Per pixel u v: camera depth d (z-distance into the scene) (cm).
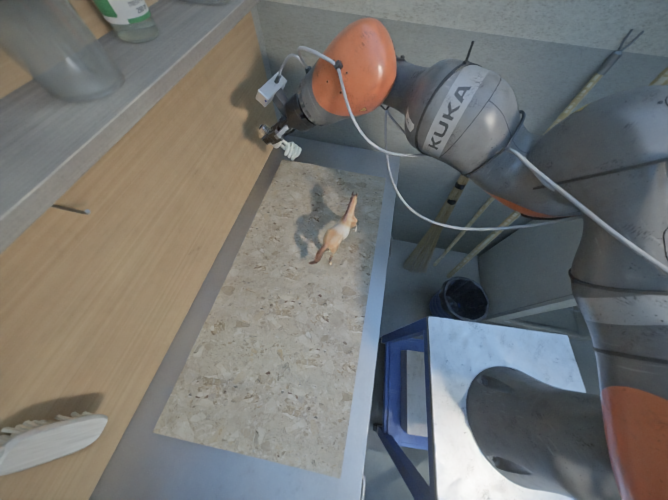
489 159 34.8
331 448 49.1
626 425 25.7
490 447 49.7
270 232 73.3
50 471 36.7
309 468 47.5
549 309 104.1
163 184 46.0
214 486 45.7
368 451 112.0
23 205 19.2
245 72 65.0
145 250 44.9
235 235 72.3
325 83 39.3
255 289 64.4
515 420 45.2
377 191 83.7
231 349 57.1
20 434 28.3
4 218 18.3
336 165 89.0
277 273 67.0
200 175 55.4
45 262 30.9
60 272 32.7
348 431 50.7
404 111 43.6
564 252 97.0
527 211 38.6
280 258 69.3
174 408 51.1
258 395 52.9
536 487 45.3
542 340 64.6
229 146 64.2
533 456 41.4
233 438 49.1
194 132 51.1
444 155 36.9
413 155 43.1
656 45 59.0
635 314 25.6
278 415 51.3
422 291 151.5
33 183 19.8
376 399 122.1
